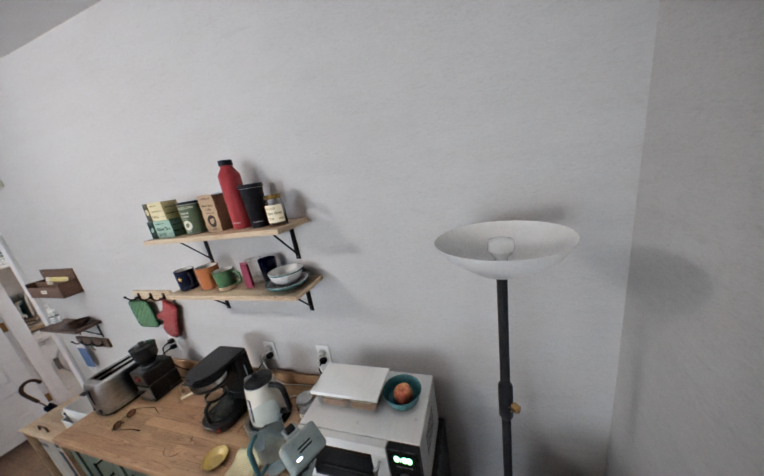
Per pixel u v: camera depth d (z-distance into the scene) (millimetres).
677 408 659
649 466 790
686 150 587
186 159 1209
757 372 460
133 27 1074
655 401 744
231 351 1295
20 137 1497
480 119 829
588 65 717
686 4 565
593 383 993
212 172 1190
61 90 1295
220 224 1091
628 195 782
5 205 1764
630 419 882
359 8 828
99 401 1380
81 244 1656
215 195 1077
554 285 922
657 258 703
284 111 1004
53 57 1244
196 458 1107
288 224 1002
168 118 1166
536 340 1004
